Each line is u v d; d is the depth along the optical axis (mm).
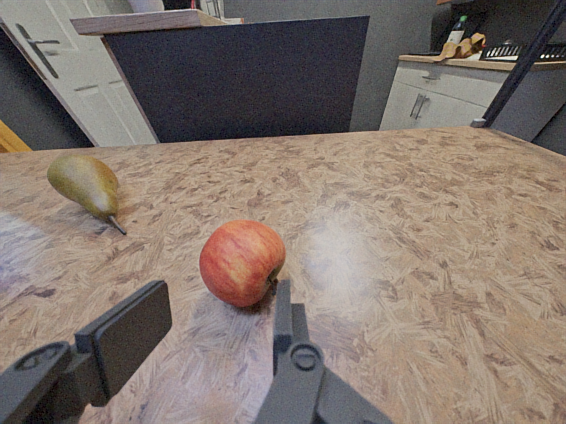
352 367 130
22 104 1125
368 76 1808
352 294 168
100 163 271
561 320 145
